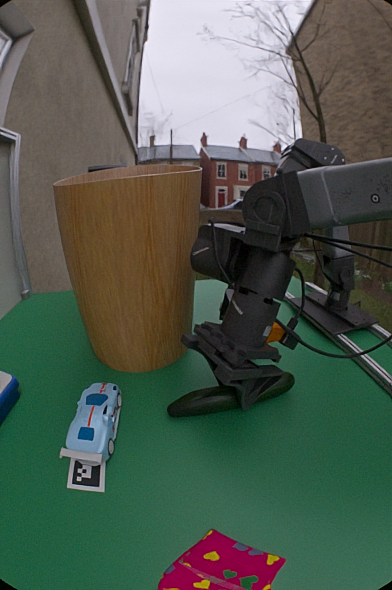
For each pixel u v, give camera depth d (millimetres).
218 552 91
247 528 118
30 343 404
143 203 243
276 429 242
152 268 285
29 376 308
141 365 348
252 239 197
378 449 166
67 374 332
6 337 412
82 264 270
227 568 71
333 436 212
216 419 266
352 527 79
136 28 1855
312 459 187
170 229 279
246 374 198
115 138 2606
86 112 1271
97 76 1233
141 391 314
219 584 51
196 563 79
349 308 489
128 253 263
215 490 168
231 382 192
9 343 391
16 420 213
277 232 177
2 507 75
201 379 343
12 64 250
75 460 184
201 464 201
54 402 267
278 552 82
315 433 224
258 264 219
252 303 219
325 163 335
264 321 220
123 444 221
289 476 173
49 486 137
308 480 161
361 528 72
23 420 217
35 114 598
